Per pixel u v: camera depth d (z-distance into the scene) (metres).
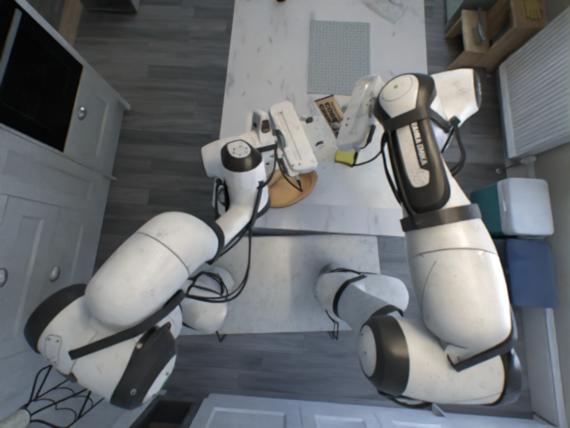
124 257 0.335
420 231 0.354
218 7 2.269
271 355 1.735
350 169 1.024
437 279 0.319
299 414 1.454
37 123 1.322
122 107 2.051
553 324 1.572
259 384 1.702
